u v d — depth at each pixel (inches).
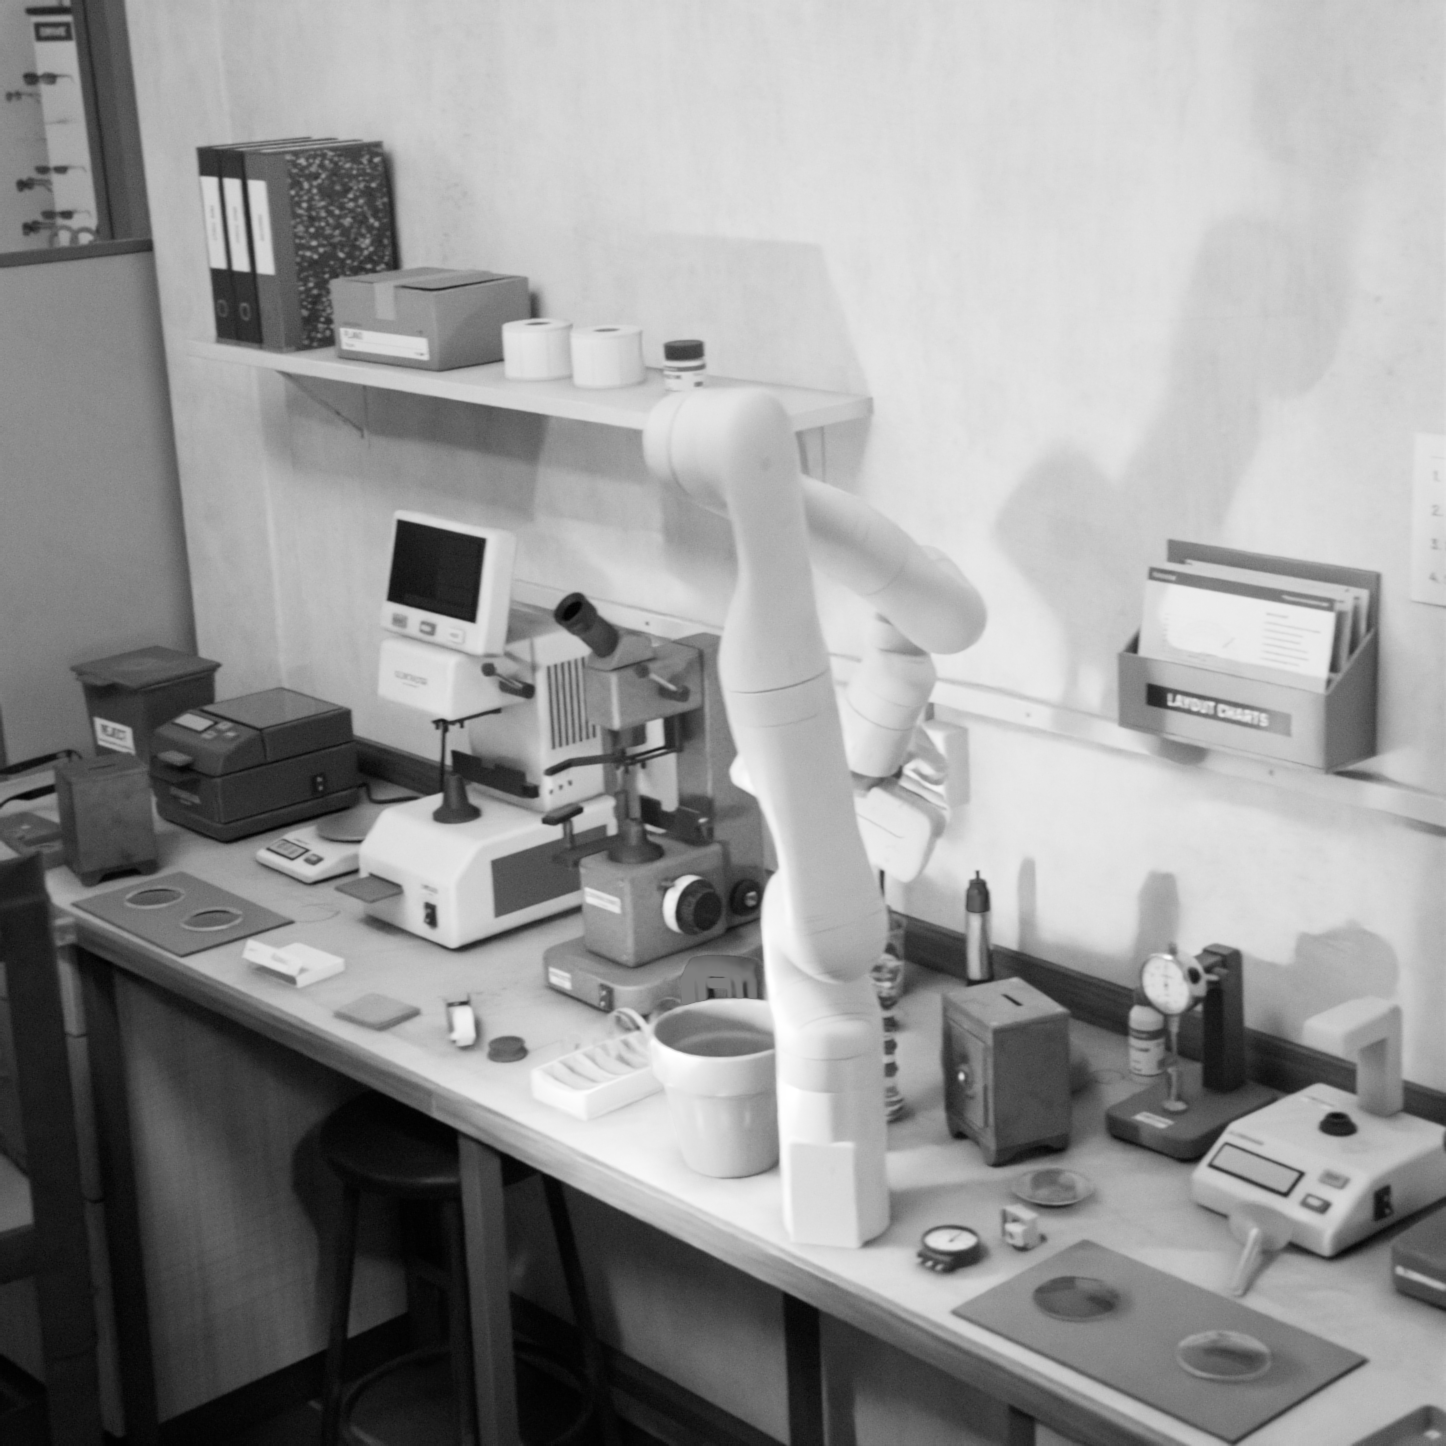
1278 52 93.66
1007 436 106.76
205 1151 138.32
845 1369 127.42
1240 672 97.76
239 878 131.82
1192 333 98.86
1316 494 96.27
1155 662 99.59
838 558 89.60
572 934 122.19
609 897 113.01
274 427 145.91
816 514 88.97
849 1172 91.46
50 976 105.97
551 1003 114.43
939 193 106.76
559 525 130.07
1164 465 101.13
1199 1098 100.12
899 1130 100.92
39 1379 143.97
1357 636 95.80
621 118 120.20
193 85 142.64
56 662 150.95
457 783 122.74
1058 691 107.64
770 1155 97.93
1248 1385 82.66
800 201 112.75
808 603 86.32
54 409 148.24
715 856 115.07
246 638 151.12
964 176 105.58
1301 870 100.42
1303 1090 97.15
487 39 126.15
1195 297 98.42
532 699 122.25
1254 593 97.18
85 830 130.87
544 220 125.87
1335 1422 80.88
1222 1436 80.06
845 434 113.69
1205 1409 81.45
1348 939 99.51
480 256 130.17
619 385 117.03
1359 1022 92.54
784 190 113.33
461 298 123.62
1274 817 100.82
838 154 110.50
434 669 119.30
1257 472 97.99
